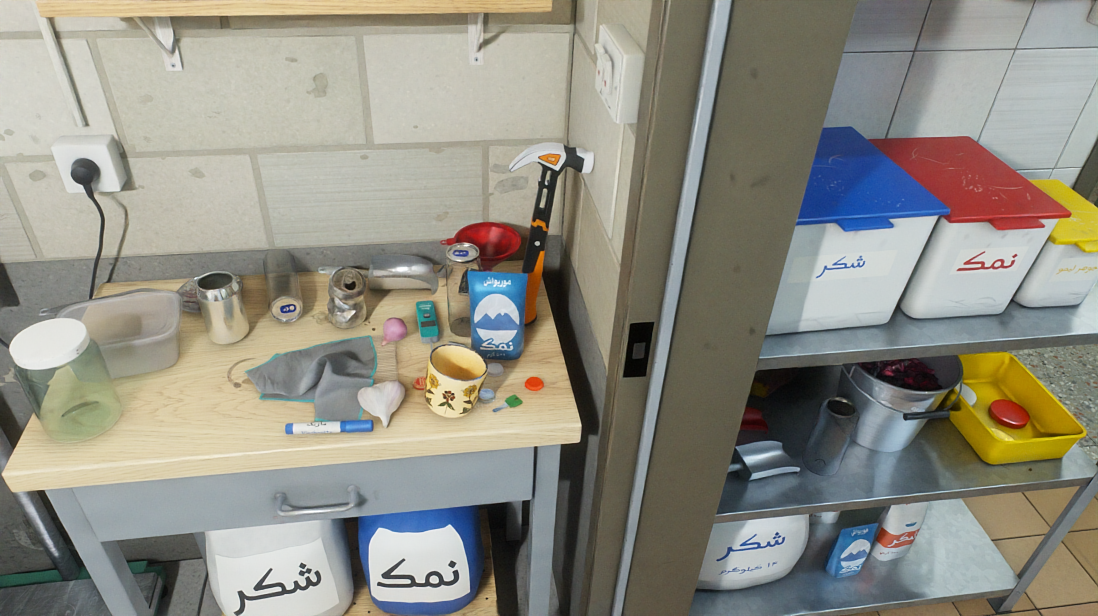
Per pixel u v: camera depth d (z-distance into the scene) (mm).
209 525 1206
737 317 1059
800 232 1148
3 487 1700
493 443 1169
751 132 888
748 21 808
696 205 938
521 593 1888
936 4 1335
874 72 1396
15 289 1410
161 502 1160
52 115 1232
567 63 1304
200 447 1114
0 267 1379
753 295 1039
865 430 1600
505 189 1431
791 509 1503
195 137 1289
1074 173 1603
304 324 1346
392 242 1469
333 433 1144
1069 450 1643
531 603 1495
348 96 1284
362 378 1189
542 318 1380
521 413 1189
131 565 1843
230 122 1282
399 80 1279
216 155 1315
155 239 1390
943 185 1272
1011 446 1560
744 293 1035
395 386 1155
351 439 1136
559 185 1443
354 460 1148
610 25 959
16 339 1056
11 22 1143
